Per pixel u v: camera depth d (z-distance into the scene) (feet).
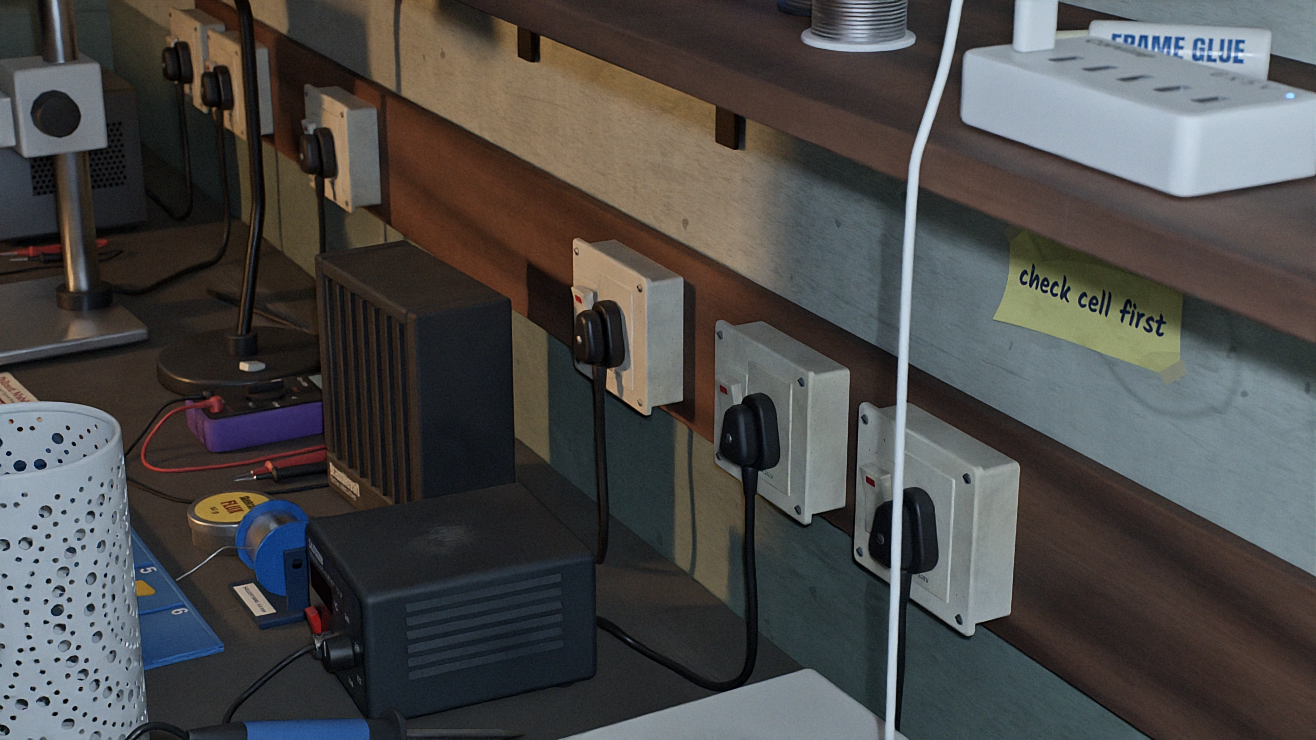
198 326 6.490
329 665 4.142
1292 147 2.246
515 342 5.534
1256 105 2.214
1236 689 3.155
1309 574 3.021
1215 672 3.190
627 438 5.016
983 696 3.842
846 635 4.247
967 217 3.643
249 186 7.467
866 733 3.342
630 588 4.763
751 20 3.160
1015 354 3.584
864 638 4.186
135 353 6.256
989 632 3.791
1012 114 2.422
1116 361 3.349
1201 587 3.186
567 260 5.044
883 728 3.356
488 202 5.422
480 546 4.236
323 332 5.109
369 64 6.172
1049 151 2.378
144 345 6.324
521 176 5.206
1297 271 1.972
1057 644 3.536
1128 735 3.480
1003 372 3.623
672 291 4.522
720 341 4.213
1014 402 3.609
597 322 4.570
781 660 4.439
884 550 3.616
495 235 5.416
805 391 3.946
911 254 2.484
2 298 6.560
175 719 4.208
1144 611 3.317
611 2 3.303
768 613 4.528
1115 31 2.743
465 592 4.114
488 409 4.805
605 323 4.576
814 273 4.127
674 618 4.622
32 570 3.566
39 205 7.245
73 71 6.186
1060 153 2.359
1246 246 2.049
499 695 4.225
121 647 3.734
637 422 4.952
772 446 4.042
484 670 4.190
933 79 2.768
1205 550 3.164
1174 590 3.244
